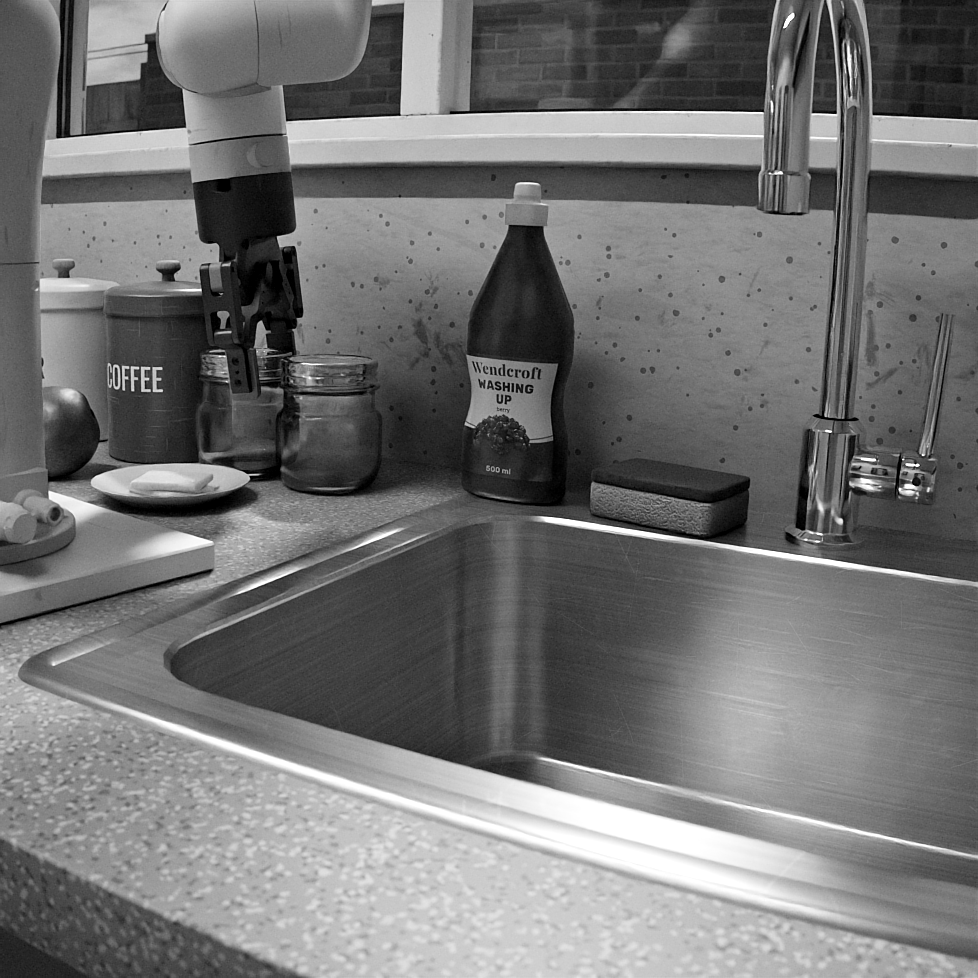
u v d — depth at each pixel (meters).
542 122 0.982
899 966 0.281
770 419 0.808
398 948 0.289
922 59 3.981
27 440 0.575
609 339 0.856
